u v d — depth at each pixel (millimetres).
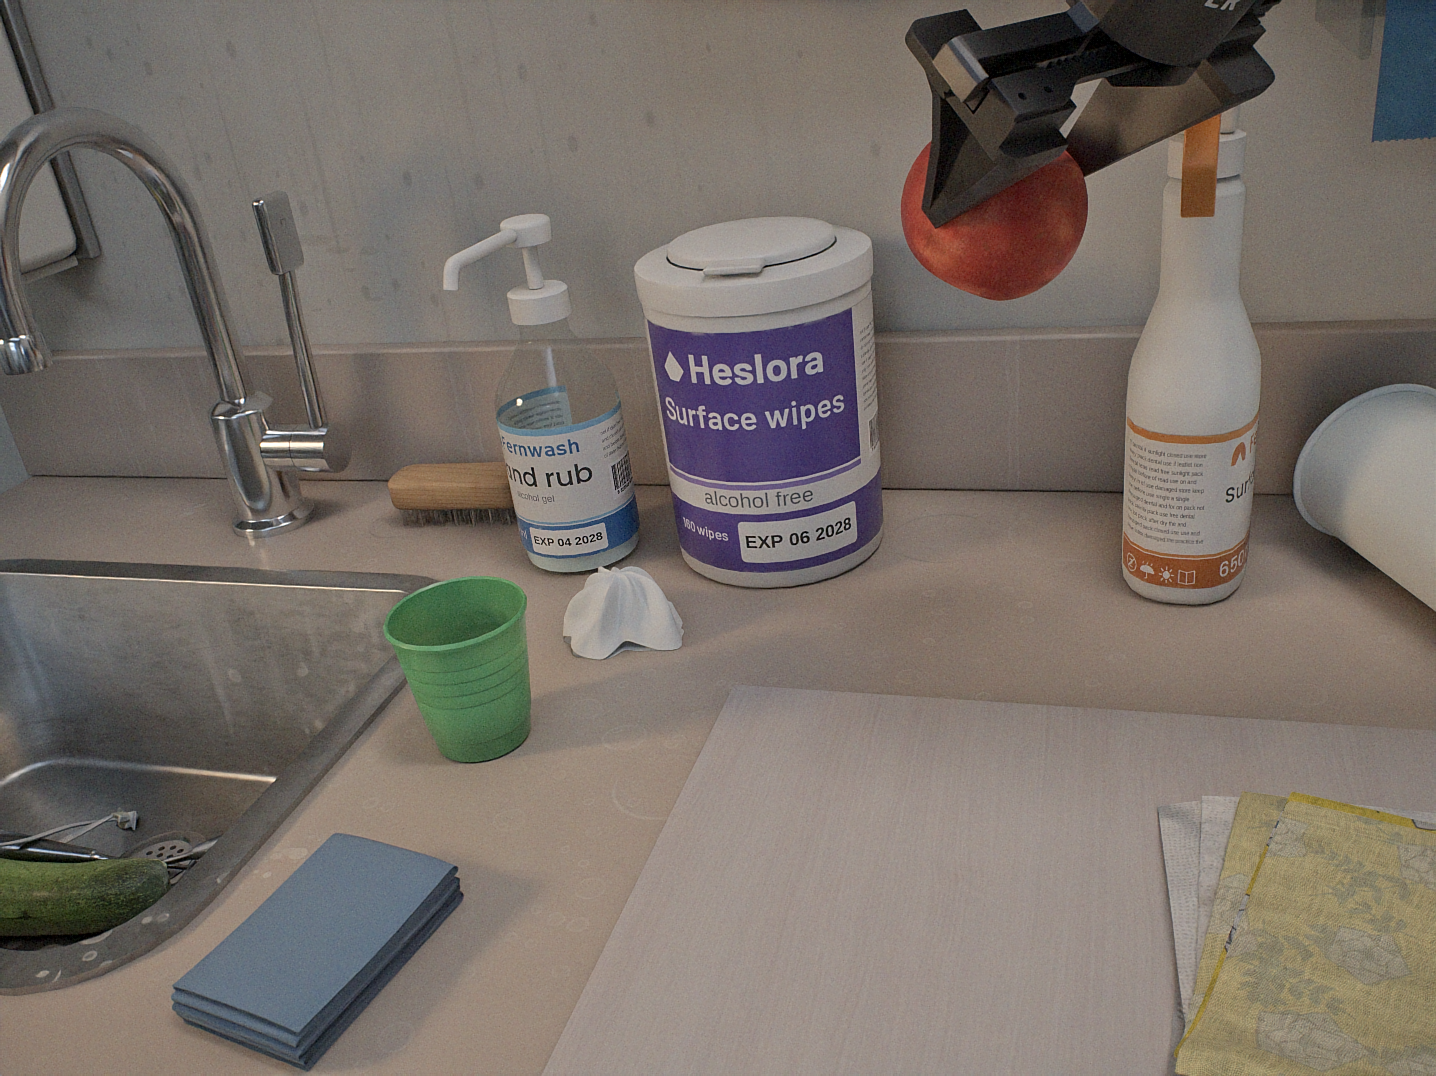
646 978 447
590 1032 428
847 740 560
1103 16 404
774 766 549
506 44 759
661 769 563
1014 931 447
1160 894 455
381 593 749
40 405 973
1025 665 603
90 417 964
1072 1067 393
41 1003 476
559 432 698
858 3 692
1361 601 619
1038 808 504
